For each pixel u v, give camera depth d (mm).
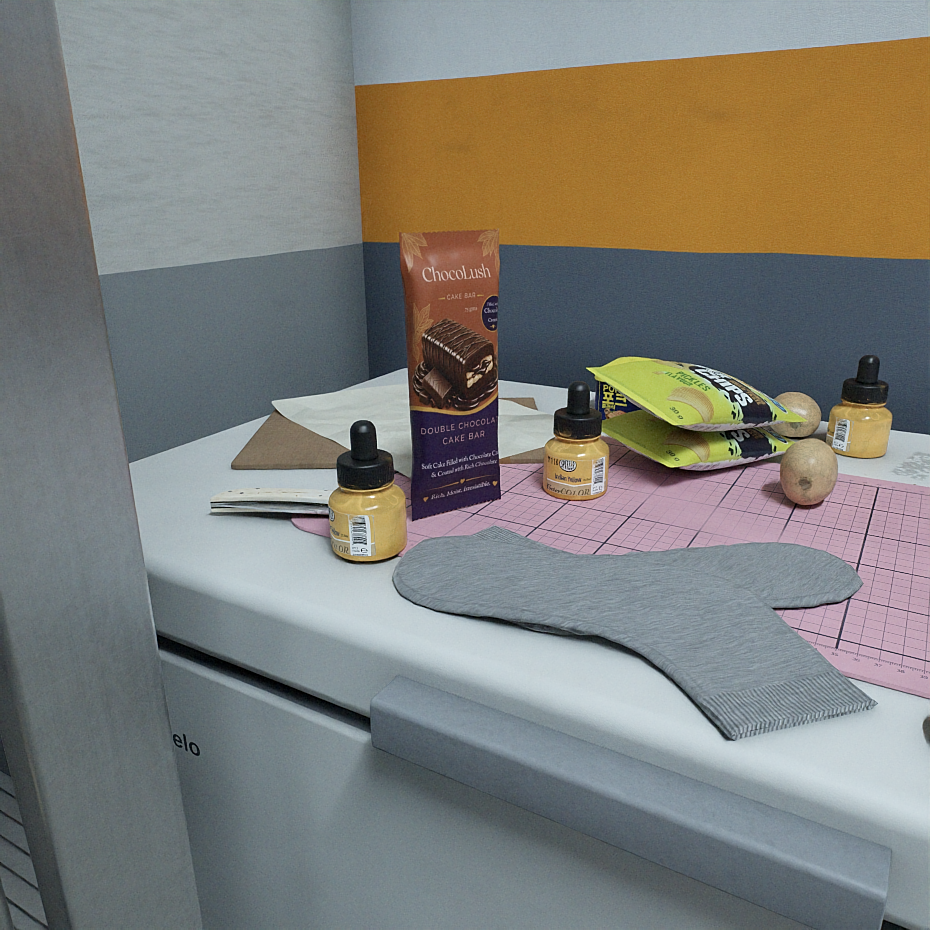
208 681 528
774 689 371
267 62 925
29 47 239
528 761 365
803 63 796
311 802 509
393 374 1008
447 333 528
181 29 818
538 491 616
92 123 751
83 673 291
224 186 900
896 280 811
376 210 1102
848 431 690
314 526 557
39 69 242
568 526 554
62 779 290
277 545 535
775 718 351
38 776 282
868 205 804
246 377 977
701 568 480
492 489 595
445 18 971
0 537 255
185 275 873
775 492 611
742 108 836
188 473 670
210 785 565
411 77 1016
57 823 292
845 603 451
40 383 259
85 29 731
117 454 288
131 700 312
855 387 684
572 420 583
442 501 573
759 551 501
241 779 543
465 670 406
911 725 355
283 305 1012
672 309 935
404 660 423
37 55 241
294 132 980
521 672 396
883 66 764
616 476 646
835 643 412
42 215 250
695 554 498
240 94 898
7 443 252
